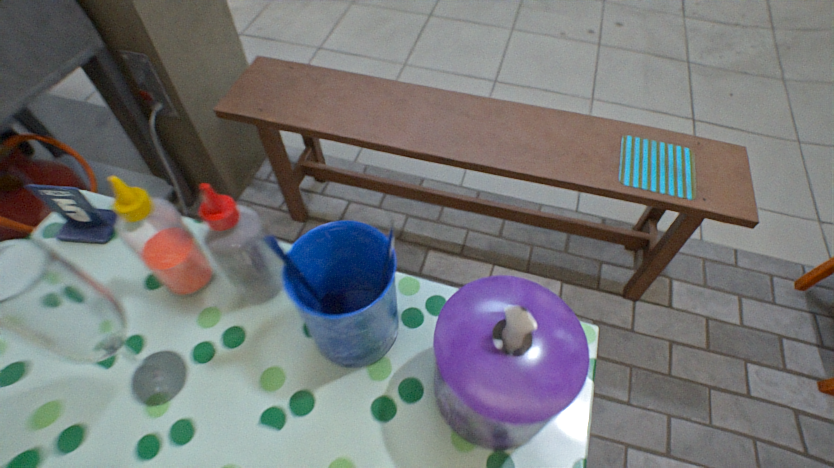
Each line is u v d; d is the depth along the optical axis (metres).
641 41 2.089
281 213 1.525
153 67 1.120
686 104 1.842
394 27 2.138
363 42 2.070
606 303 1.340
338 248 0.447
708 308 1.331
